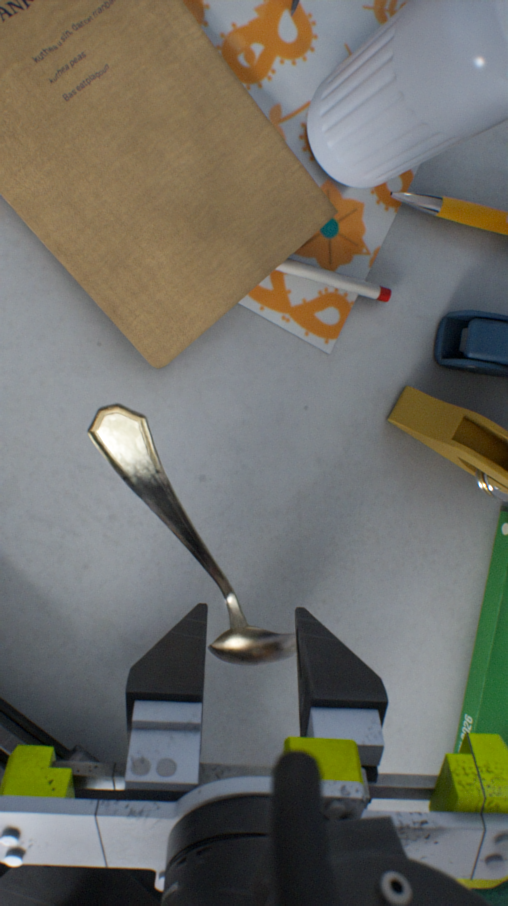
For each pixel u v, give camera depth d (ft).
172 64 1.270
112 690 1.411
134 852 0.709
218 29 1.300
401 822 0.684
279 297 1.401
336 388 1.466
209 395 1.390
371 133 1.176
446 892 0.393
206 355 1.377
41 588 1.343
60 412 1.311
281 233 1.338
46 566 1.341
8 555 1.317
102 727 1.415
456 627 1.632
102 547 1.367
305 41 1.350
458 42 0.908
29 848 0.707
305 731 0.796
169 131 1.277
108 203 1.258
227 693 1.485
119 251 1.266
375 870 0.394
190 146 1.287
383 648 1.582
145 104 1.263
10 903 1.251
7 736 1.260
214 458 1.409
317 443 1.470
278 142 1.334
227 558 1.445
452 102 0.989
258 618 1.483
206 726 1.481
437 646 1.623
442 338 1.493
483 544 1.624
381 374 1.492
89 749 1.413
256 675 1.499
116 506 1.365
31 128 1.217
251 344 1.401
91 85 1.236
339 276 1.398
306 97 1.364
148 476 0.704
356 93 1.156
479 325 1.411
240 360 1.399
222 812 0.648
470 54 0.908
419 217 1.470
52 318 1.285
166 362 1.302
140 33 1.249
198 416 1.389
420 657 1.614
